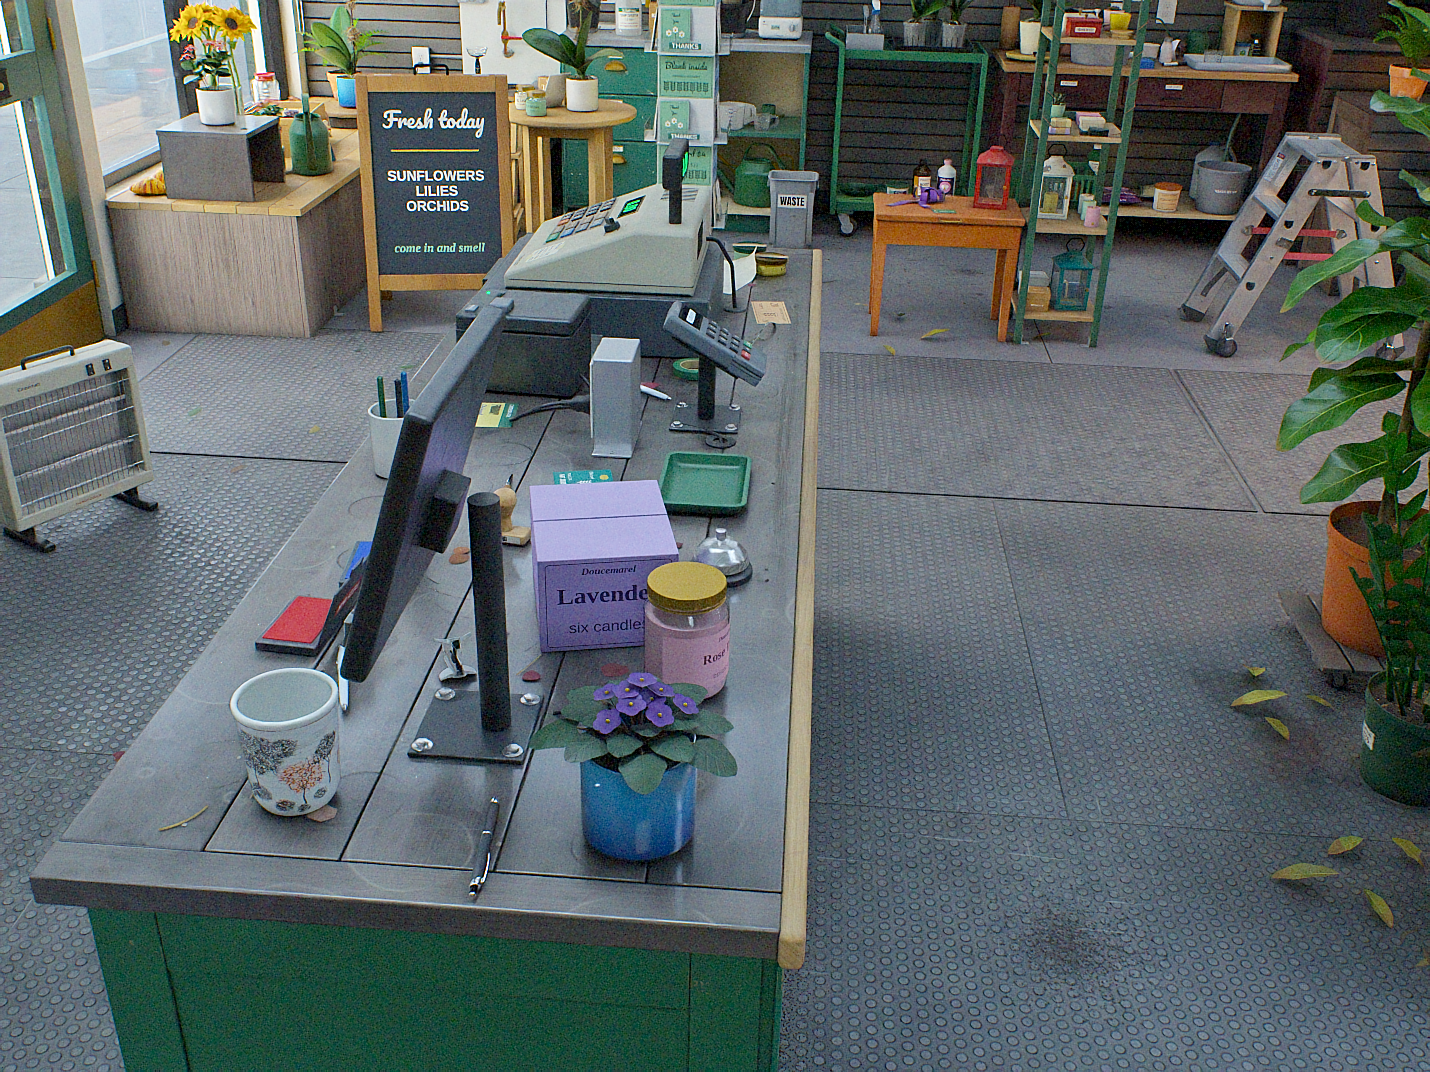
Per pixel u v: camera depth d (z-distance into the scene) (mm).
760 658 1593
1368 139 5758
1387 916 2539
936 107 6873
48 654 3253
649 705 1228
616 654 1595
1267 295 6050
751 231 6796
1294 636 3455
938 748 2998
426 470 1196
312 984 1288
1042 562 3777
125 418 3898
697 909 1222
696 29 5144
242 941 1265
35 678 3162
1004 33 6595
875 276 5335
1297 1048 2275
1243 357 5315
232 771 1384
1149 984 2394
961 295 5949
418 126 5169
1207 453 4462
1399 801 2861
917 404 4788
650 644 1495
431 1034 1305
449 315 5553
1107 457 4415
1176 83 6235
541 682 1539
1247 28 6550
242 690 1306
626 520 1634
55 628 3357
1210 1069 2232
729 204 6812
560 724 1257
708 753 1224
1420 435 3125
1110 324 5640
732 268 2708
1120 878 2637
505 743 1425
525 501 1949
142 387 4768
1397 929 2530
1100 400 4861
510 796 1358
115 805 1332
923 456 4390
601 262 2433
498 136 5207
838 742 3010
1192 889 2614
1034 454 4424
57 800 2773
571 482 2006
